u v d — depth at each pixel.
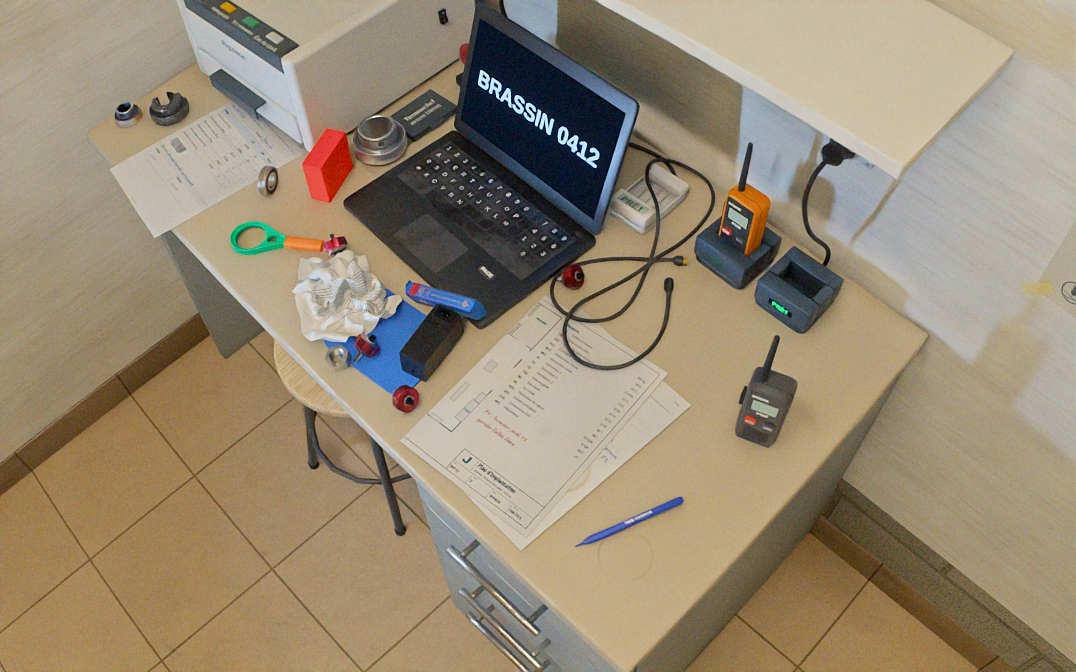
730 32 0.892
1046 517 1.290
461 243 1.351
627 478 1.145
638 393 1.211
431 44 1.526
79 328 1.871
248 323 2.139
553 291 1.304
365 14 1.380
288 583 1.834
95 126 1.558
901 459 1.494
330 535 1.895
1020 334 1.134
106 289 1.868
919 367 1.328
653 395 1.210
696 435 1.177
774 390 1.068
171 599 1.813
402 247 1.350
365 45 1.411
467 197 1.403
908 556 1.650
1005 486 1.327
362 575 1.843
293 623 1.785
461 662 1.737
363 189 1.419
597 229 1.339
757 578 1.596
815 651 1.724
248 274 1.347
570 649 1.250
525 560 1.087
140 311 1.981
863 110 0.824
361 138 1.437
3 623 1.772
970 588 1.554
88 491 1.956
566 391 1.216
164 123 1.532
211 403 2.085
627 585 1.065
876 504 1.630
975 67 0.864
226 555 1.870
